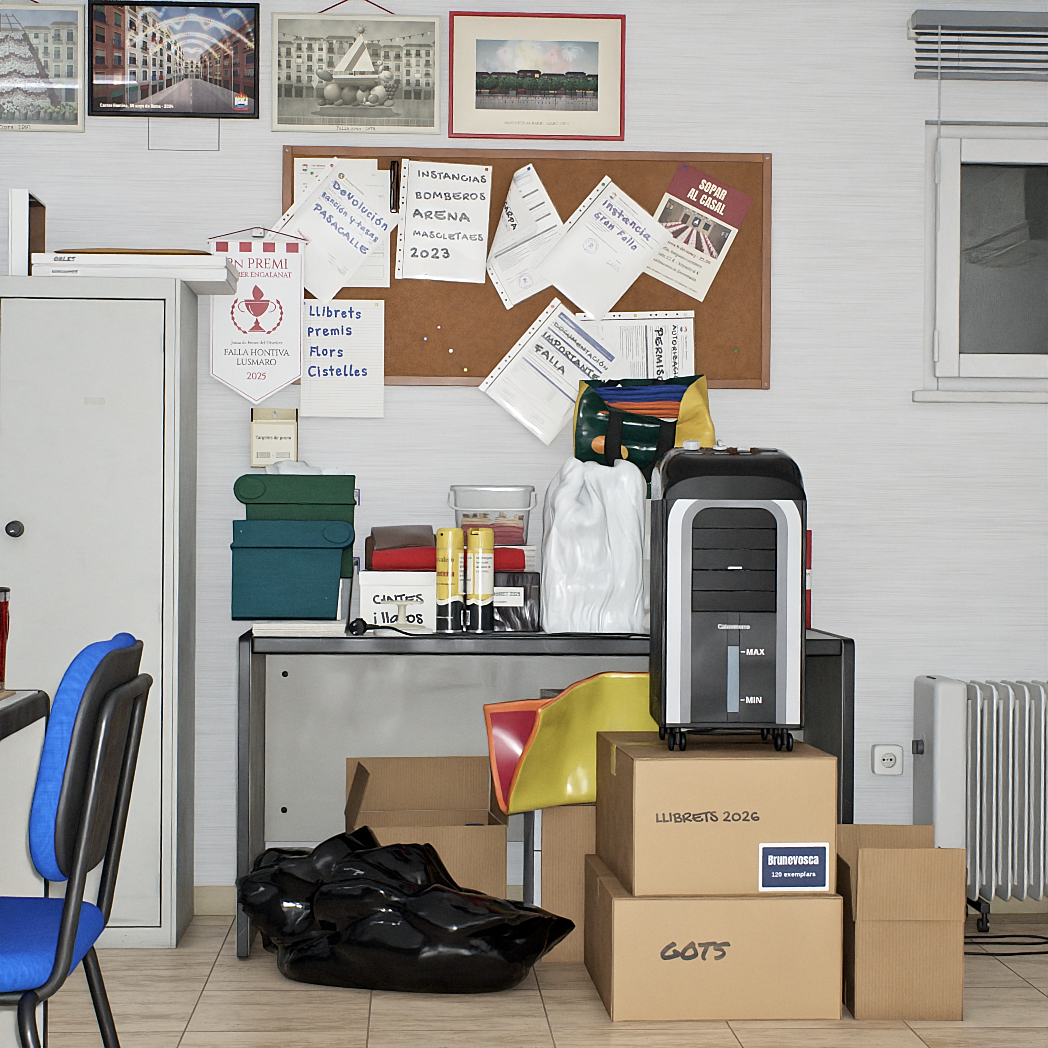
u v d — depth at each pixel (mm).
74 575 4896
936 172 5438
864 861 4234
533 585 5040
